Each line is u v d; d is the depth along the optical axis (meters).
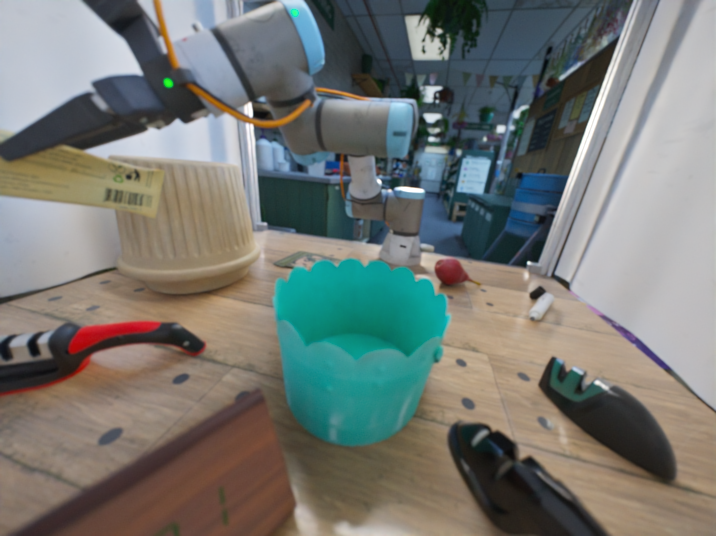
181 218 0.388
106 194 0.257
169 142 0.595
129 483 0.122
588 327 0.458
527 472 0.170
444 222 5.435
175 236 0.390
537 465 0.172
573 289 0.611
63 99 0.413
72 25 0.407
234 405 0.162
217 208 0.419
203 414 0.241
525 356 0.365
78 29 0.413
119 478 0.121
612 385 0.255
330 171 1.888
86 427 0.221
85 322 0.350
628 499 0.206
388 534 0.173
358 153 0.319
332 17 2.673
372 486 0.199
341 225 2.042
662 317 0.402
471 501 0.195
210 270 0.423
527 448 0.238
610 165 0.581
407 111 0.277
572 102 2.295
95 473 0.191
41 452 0.200
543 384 0.305
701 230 0.367
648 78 0.511
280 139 2.180
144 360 0.297
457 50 3.526
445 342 0.380
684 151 0.402
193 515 0.135
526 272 0.715
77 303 0.390
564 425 0.265
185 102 0.227
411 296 0.325
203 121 0.664
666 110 0.443
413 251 0.689
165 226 0.383
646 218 0.450
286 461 0.210
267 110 1.652
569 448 0.242
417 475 0.209
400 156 0.309
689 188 0.390
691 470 0.232
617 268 0.496
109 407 0.240
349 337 0.369
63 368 0.259
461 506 0.191
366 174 0.584
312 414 0.218
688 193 0.390
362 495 0.192
